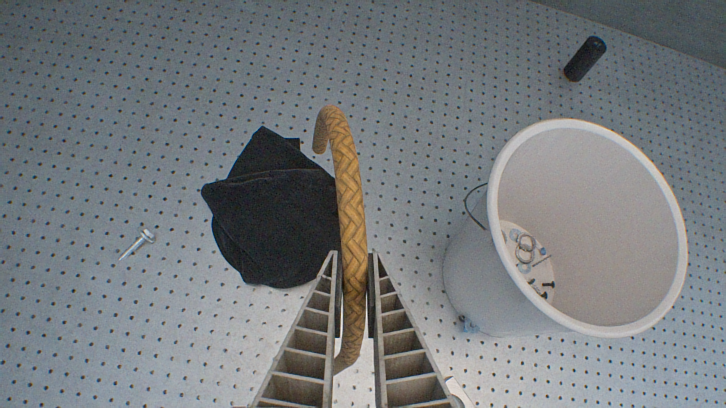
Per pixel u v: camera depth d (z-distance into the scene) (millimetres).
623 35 942
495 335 682
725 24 987
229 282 651
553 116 837
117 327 607
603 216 609
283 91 748
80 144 664
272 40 772
